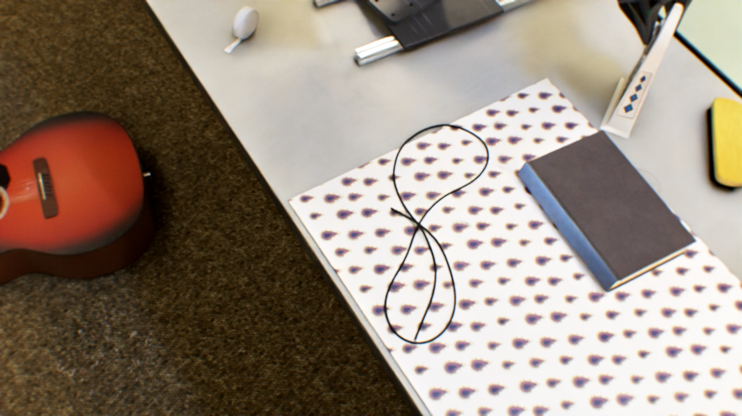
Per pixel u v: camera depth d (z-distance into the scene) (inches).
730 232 45.58
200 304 72.30
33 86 84.50
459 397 38.95
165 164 80.33
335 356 70.54
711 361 40.98
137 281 73.09
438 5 52.42
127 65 87.02
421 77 50.28
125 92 84.97
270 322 71.85
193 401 67.43
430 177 45.98
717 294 43.16
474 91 49.97
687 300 42.82
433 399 38.80
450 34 52.53
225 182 79.68
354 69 50.24
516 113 49.08
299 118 47.79
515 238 44.16
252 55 50.25
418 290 41.97
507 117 48.86
